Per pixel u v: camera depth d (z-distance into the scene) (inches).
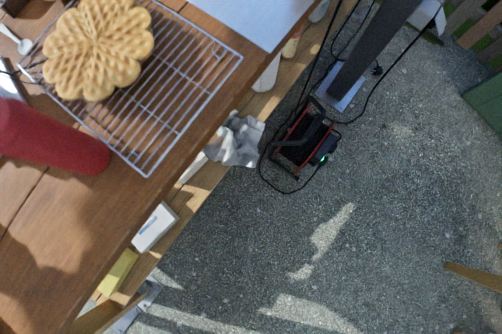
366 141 49.91
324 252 46.89
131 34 13.55
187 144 14.30
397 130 50.25
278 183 48.73
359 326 44.89
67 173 14.07
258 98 38.74
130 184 13.98
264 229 47.49
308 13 16.55
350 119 50.55
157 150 14.26
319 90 51.10
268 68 32.34
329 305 45.50
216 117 14.54
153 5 15.64
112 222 13.68
